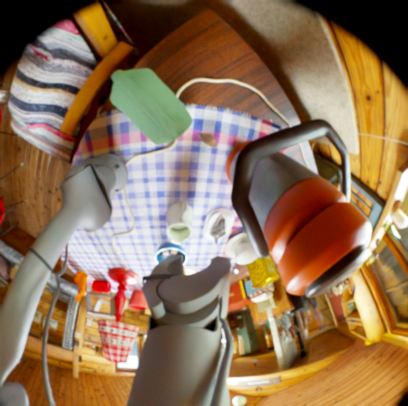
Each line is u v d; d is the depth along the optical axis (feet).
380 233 1.016
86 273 1.845
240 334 15.373
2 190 1.550
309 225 0.313
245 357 12.695
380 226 0.869
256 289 7.045
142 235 1.386
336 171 1.799
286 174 0.434
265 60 0.376
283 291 8.602
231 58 0.314
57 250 0.403
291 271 0.365
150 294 0.357
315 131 0.227
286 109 0.556
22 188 2.064
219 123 0.695
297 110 0.711
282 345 6.899
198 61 0.342
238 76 0.419
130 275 1.843
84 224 0.595
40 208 2.935
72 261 1.608
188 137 0.763
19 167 1.534
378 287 1.533
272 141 0.280
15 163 1.353
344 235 0.220
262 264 1.642
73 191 0.475
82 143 0.605
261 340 15.139
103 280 2.028
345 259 0.235
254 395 4.114
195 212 1.247
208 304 0.374
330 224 0.258
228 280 0.490
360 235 0.200
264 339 14.897
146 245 1.502
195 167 0.937
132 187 0.989
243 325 15.460
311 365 3.305
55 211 3.252
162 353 0.212
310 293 0.341
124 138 0.691
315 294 0.338
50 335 3.514
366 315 1.689
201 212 1.252
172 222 0.986
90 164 0.539
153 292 0.366
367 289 2.010
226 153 0.866
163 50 0.255
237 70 0.383
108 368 4.886
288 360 6.485
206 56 0.312
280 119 0.629
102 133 0.616
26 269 0.244
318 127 0.214
